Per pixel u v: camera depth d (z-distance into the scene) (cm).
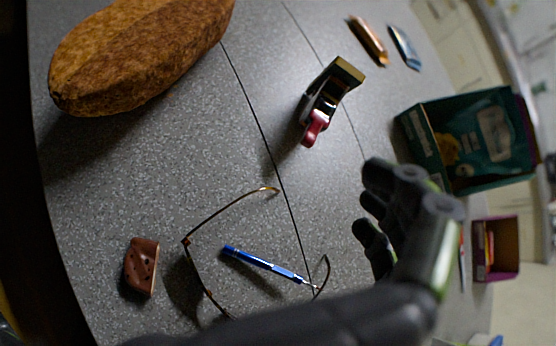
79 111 12.1
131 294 21.2
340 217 24.6
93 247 19.6
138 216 20.2
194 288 22.4
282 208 23.0
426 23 64.5
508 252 30.5
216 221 21.9
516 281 74.8
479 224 30.3
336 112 22.5
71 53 9.5
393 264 10.3
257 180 22.0
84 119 16.9
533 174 16.2
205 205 21.4
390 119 24.3
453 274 32.0
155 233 20.8
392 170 6.1
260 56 19.3
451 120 18.7
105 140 18.0
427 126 20.4
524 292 63.9
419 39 23.3
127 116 18.0
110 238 19.9
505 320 59.4
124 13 9.7
